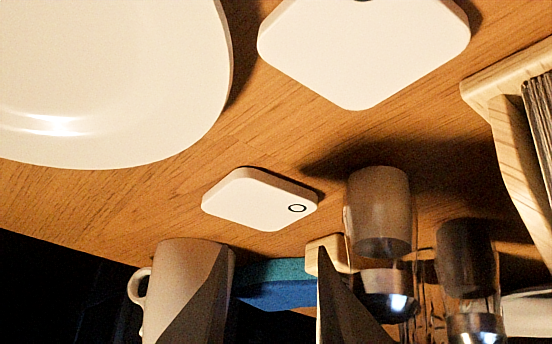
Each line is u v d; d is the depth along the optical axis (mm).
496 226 316
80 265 2916
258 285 399
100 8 167
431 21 158
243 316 2534
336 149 248
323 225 337
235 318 2465
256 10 172
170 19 159
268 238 366
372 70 180
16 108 224
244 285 413
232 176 270
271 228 324
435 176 265
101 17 171
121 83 203
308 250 358
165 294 355
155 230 368
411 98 208
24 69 199
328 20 161
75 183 306
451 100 207
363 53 173
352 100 197
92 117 224
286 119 228
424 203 295
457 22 158
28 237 2540
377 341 182
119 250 415
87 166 248
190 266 364
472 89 187
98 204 332
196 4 150
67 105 220
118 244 402
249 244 381
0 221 375
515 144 172
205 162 270
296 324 2179
